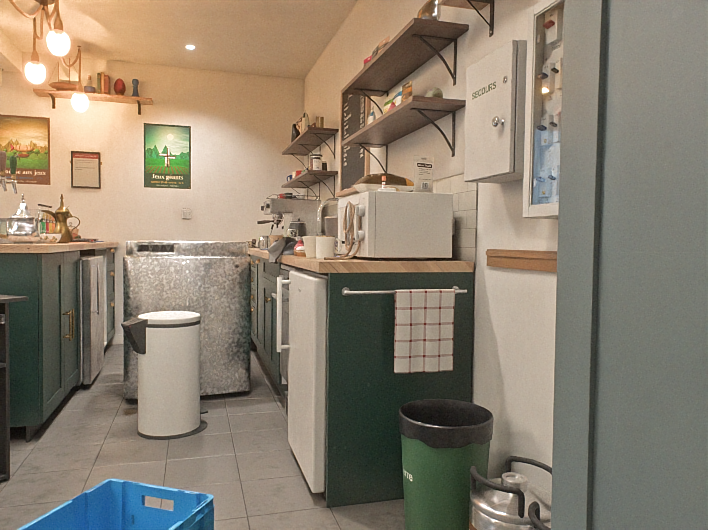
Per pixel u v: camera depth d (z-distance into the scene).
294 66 5.211
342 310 2.055
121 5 3.909
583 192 0.696
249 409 3.260
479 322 2.172
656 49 0.598
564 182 0.731
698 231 0.548
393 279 2.104
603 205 0.673
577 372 0.706
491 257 2.061
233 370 3.476
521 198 1.895
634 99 0.627
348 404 2.076
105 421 3.023
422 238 2.205
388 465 2.129
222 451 2.611
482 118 1.867
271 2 3.821
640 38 0.619
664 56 0.588
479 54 2.175
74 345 3.458
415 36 2.324
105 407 3.272
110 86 5.122
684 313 0.563
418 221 2.197
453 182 2.373
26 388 2.693
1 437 2.282
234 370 3.478
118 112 5.149
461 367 2.196
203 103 5.347
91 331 3.641
